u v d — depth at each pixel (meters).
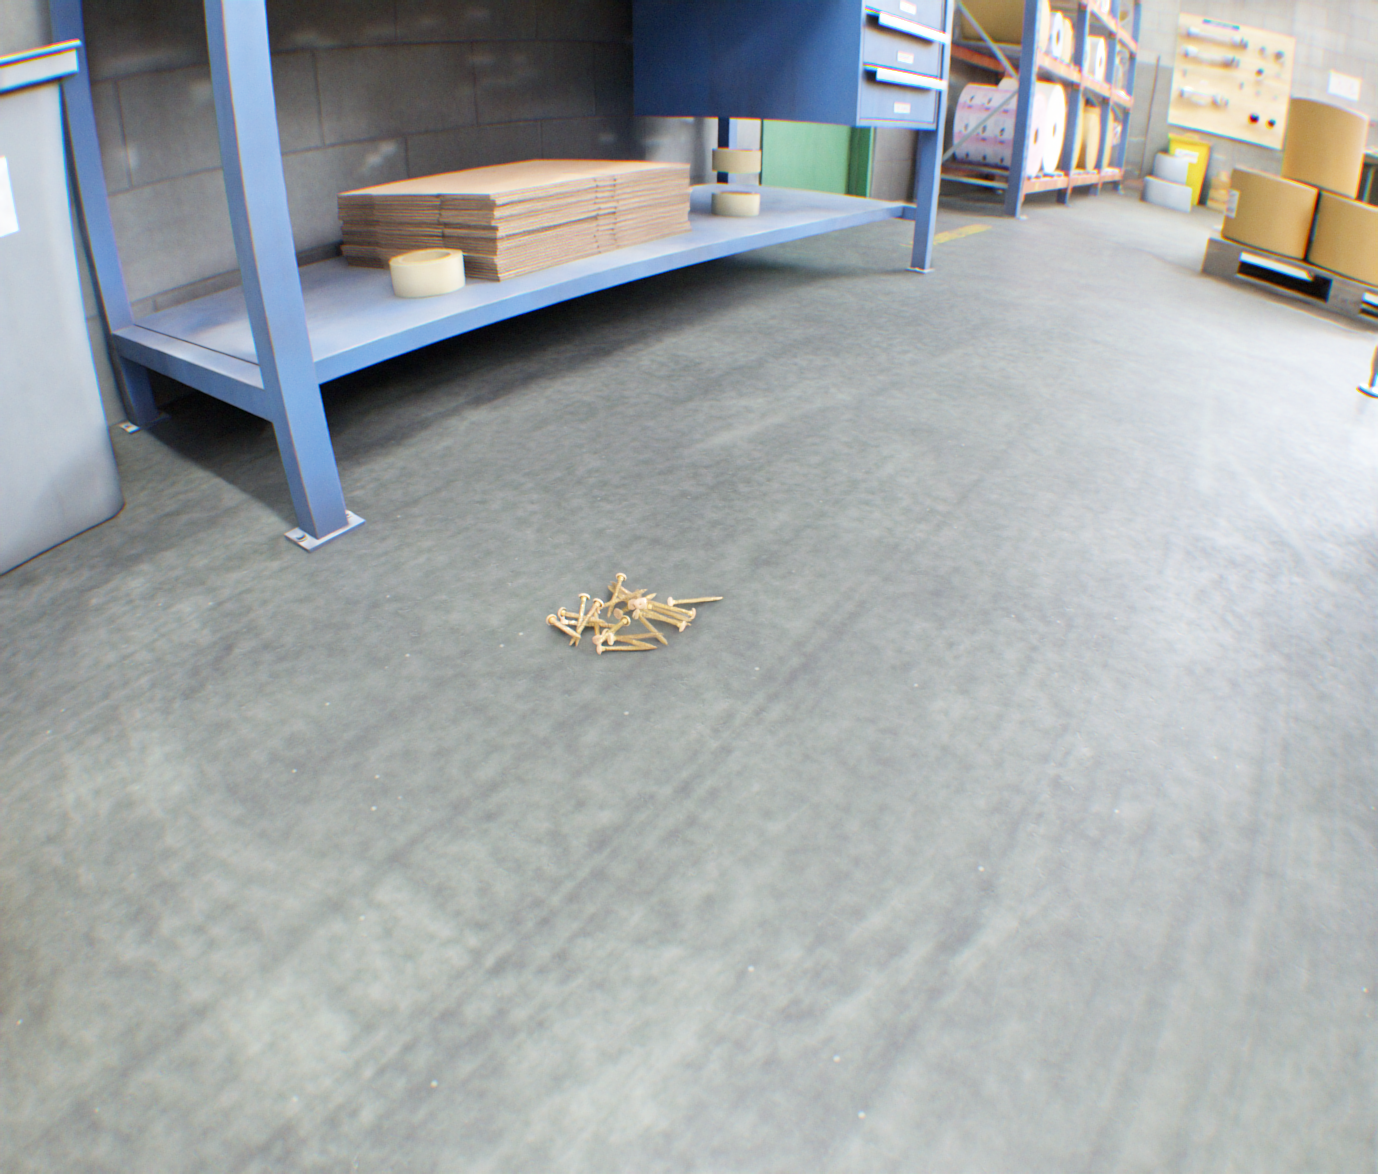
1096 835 0.521
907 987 0.435
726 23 1.526
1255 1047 0.368
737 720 0.631
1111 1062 0.379
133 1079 0.358
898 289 1.858
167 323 1.082
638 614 0.729
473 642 0.712
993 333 1.566
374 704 0.642
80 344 0.796
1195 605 0.756
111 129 0.990
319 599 0.767
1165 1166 0.320
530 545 0.850
